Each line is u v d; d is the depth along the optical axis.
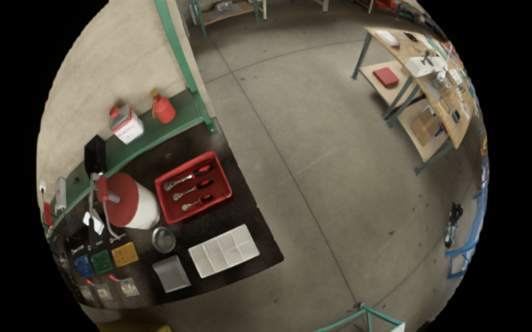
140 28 0.418
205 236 0.865
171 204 0.909
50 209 0.624
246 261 0.828
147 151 1.003
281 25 2.566
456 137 1.044
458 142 1.029
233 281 0.799
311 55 2.312
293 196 1.770
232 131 1.982
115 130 0.602
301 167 1.848
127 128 0.635
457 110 1.060
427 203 1.670
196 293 0.779
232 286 1.540
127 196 0.683
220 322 1.420
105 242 0.844
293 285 1.529
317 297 1.480
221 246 0.847
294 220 1.706
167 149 1.002
